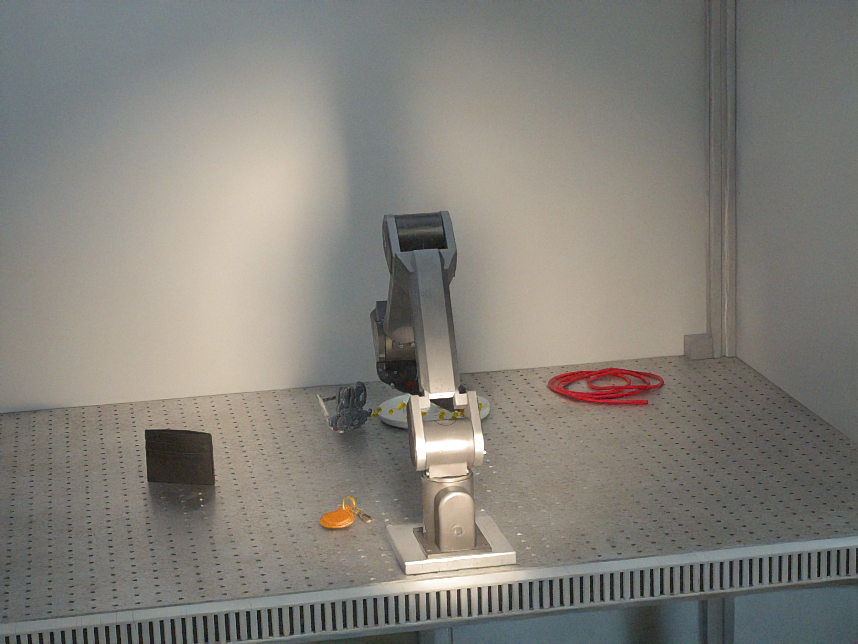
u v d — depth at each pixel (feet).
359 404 9.649
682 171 10.558
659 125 10.477
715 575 7.773
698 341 10.663
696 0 10.359
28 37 9.775
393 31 10.102
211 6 9.905
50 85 9.847
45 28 9.780
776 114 9.809
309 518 8.387
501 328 10.571
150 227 10.101
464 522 7.719
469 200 10.378
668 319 10.735
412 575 7.682
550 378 10.433
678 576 7.744
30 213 9.972
